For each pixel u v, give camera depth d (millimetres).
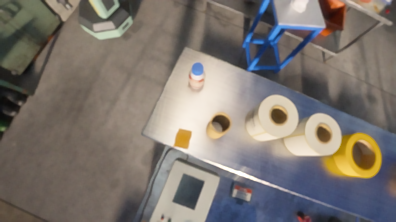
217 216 890
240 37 2243
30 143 1603
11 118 1613
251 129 444
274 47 2119
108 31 1850
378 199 476
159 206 722
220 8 2326
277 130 381
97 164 1644
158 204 723
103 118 1764
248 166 455
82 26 1848
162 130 450
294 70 2221
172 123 459
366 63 2428
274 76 2158
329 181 472
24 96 1665
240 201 908
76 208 1520
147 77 1942
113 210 1560
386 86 2371
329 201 457
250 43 2239
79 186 1571
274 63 2208
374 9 1482
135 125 1791
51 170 1571
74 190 1556
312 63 2290
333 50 2106
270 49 2256
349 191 472
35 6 1563
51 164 1584
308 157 483
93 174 1616
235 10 2062
